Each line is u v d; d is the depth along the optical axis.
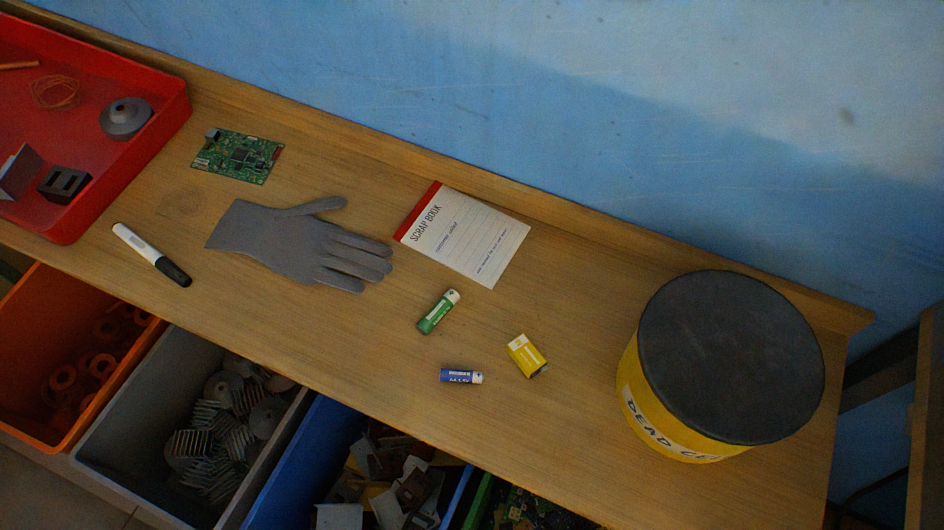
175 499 1.187
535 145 0.685
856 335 0.721
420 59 0.648
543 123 0.649
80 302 1.345
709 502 0.615
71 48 0.878
